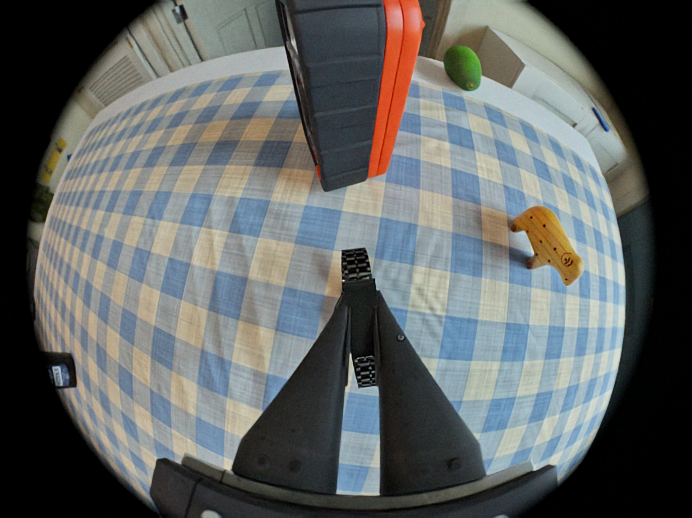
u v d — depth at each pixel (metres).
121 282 0.169
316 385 0.068
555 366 0.138
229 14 0.486
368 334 0.109
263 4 0.623
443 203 0.180
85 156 0.247
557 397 0.128
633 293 0.242
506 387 0.139
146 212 0.188
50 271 0.178
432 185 0.185
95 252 0.180
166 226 0.183
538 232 0.135
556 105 0.258
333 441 0.051
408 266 0.168
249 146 0.201
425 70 0.237
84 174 0.227
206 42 0.492
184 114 0.227
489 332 0.152
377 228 0.176
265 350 0.154
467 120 0.208
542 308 0.154
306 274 0.168
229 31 0.565
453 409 0.055
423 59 0.247
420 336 0.155
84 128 0.523
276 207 0.182
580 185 0.189
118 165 0.216
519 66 0.235
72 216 0.203
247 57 0.262
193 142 0.209
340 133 0.113
